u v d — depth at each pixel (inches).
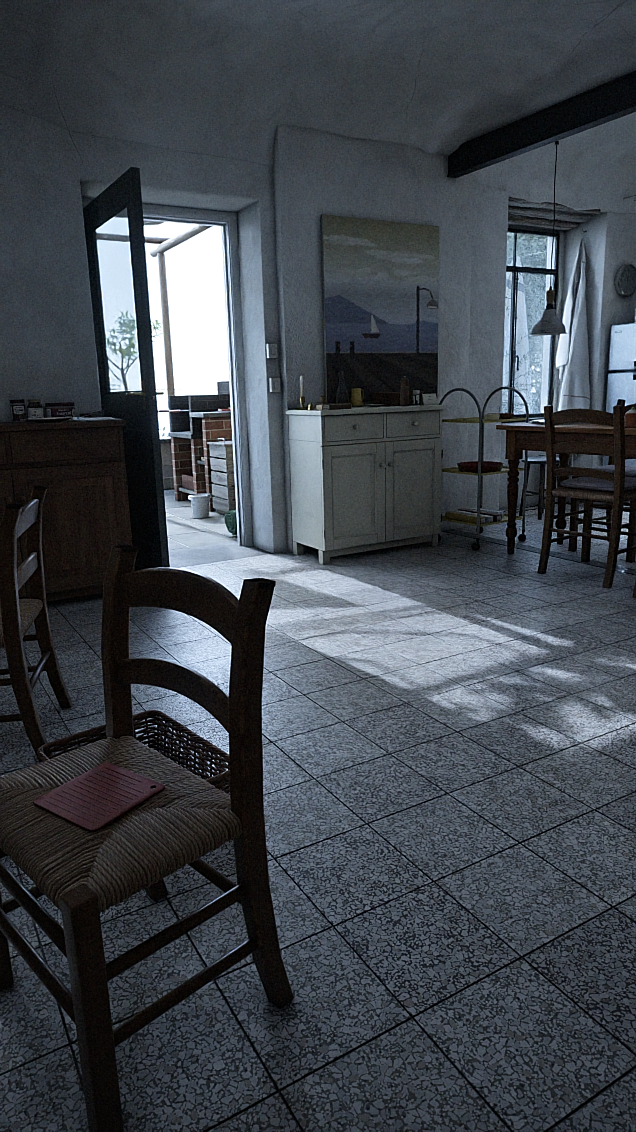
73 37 132.20
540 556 157.73
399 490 177.66
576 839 65.85
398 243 181.62
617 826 67.59
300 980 51.07
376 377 185.75
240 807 43.80
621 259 227.33
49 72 137.04
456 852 64.55
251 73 151.24
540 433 162.70
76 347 152.12
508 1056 44.82
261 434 181.32
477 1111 41.50
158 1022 48.00
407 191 181.50
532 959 52.32
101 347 161.90
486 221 198.67
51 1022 48.24
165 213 167.50
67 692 97.35
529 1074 43.62
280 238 167.79
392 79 159.40
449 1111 41.55
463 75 157.76
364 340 181.95
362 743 84.83
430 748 83.21
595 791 73.48
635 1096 42.09
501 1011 48.05
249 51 145.60
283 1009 48.72
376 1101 42.26
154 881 40.10
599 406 234.60
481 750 82.40
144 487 149.88
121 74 142.36
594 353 231.65
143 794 45.86
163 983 51.16
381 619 129.91
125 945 54.80
